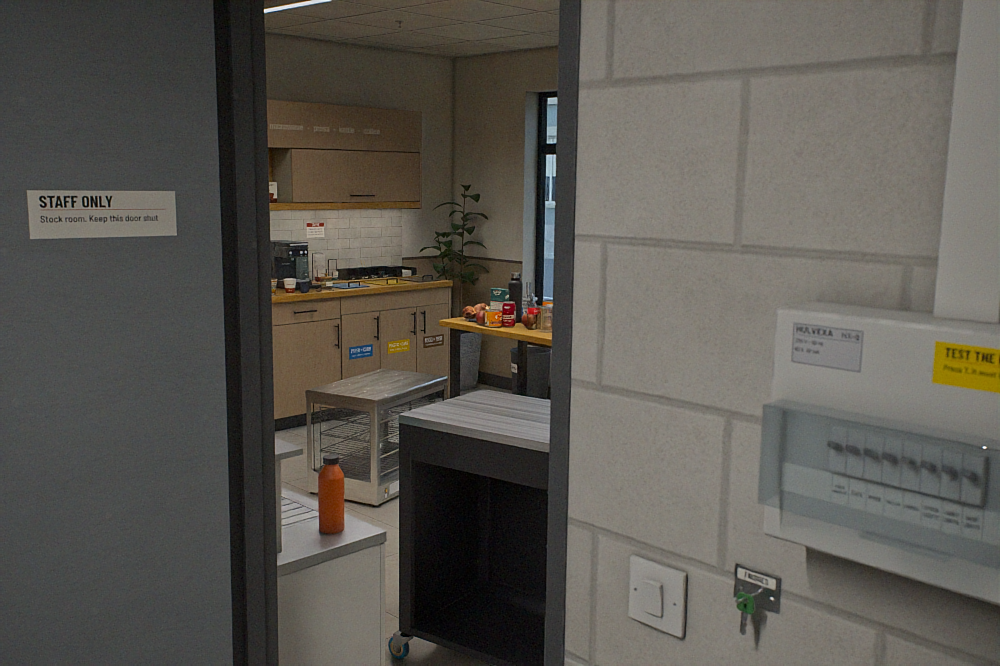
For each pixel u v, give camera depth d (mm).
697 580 1234
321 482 2556
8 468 1759
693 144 1174
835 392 985
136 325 1869
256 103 2030
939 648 1027
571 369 1347
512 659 3158
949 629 1018
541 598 3612
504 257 7585
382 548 2603
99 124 1781
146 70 1822
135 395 1885
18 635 1808
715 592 1216
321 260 6858
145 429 1906
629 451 1290
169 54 1845
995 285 922
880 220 1024
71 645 1871
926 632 1035
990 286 925
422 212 7721
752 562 1175
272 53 6614
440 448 3197
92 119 1773
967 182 931
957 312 948
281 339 6245
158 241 1875
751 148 1121
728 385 1173
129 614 1935
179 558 1985
